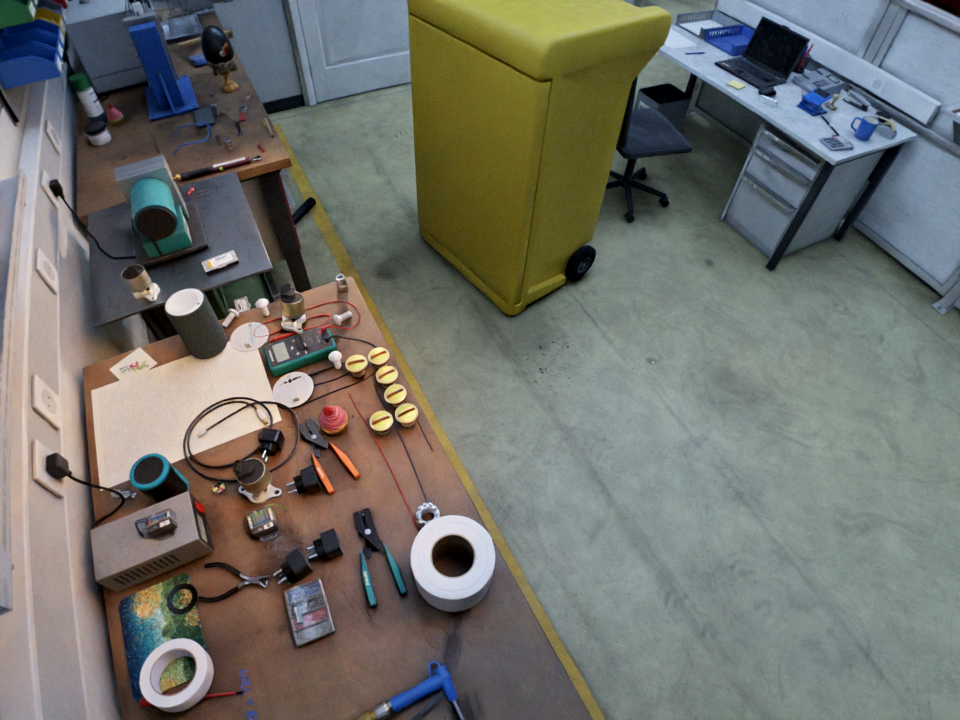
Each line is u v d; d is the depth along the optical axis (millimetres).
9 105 1365
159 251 1432
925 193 2683
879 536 1988
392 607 983
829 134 2466
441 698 891
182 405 1237
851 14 2665
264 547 1042
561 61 1703
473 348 2520
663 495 2090
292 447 1182
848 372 2495
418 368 2439
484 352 2507
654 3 5594
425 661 927
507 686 905
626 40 1828
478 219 2419
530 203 2114
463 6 1833
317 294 1471
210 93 2190
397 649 938
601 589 1863
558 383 2410
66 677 700
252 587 994
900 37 2493
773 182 2759
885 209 2920
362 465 1161
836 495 2097
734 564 1923
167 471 1021
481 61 1881
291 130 3685
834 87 2705
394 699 868
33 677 633
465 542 977
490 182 2205
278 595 987
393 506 1106
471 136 2154
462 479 2111
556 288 2733
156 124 2030
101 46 2048
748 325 2664
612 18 1771
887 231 2956
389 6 3652
